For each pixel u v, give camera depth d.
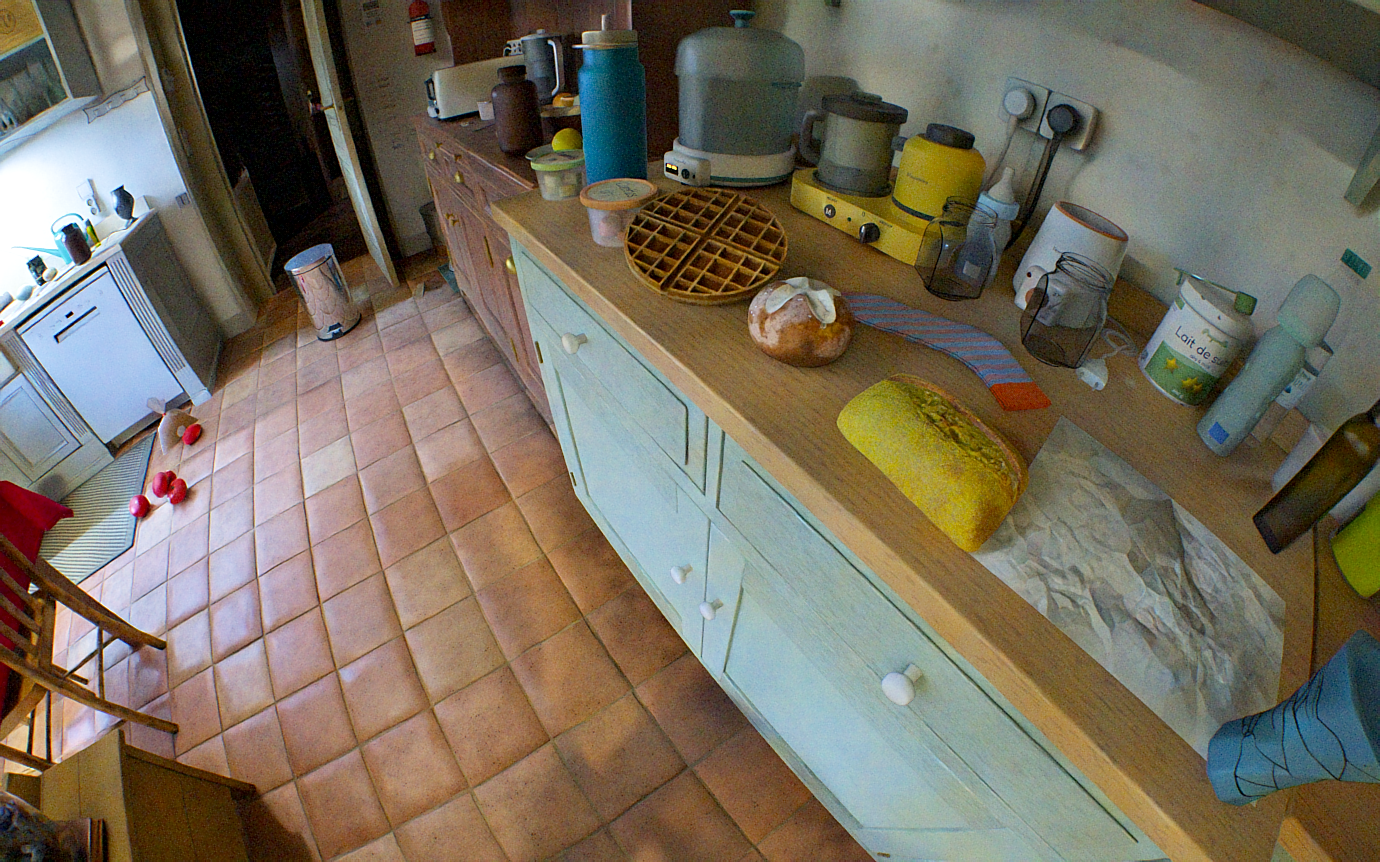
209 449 1.434
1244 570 0.262
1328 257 0.258
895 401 0.322
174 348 1.406
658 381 0.497
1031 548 0.287
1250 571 0.261
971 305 0.504
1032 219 0.589
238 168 2.860
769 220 0.509
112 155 0.990
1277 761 0.120
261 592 1.076
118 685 0.740
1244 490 0.324
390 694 0.955
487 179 0.975
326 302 1.806
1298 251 0.291
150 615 0.929
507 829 0.789
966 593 0.267
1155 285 0.479
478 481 1.416
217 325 1.897
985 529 0.274
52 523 0.583
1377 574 0.215
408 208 2.348
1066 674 0.227
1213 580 0.259
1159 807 0.162
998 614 0.256
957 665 0.304
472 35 1.427
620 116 0.534
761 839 0.813
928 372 0.412
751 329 0.404
